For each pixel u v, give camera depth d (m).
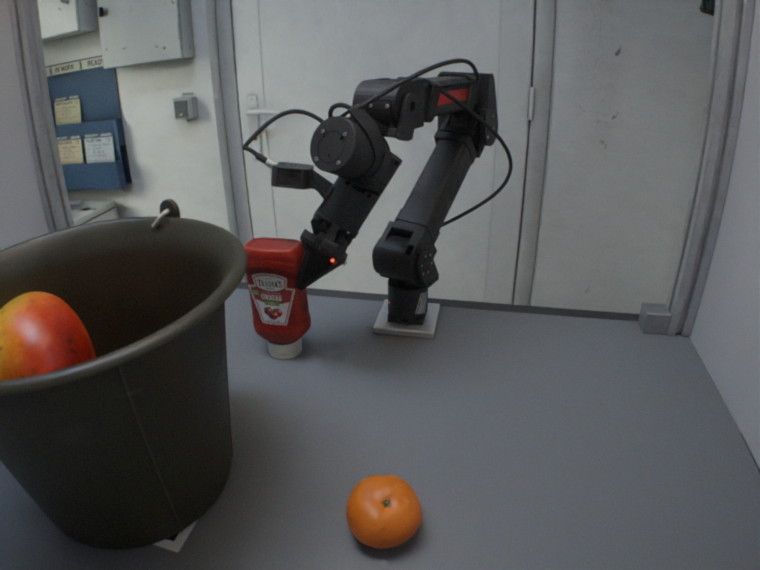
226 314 0.805
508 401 0.598
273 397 0.614
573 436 0.537
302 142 1.666
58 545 0.392
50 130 0.815
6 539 0.388
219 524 0.437
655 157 1.390
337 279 1.871
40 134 0.793
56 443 0.308
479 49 1.423
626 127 1.373
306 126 1.638
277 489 0.480
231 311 0.814
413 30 1.436
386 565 0.400
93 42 1.580
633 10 1.224
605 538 0.409
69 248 0.501
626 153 1.406
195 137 1.670
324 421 0.574
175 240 0.512
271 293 0.644
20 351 0.372
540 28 1.356
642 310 0.734
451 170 0.733
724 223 0.611
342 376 0.653
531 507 0.451
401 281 0.732
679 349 0.679
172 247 0.514
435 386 0.630
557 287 1.641
